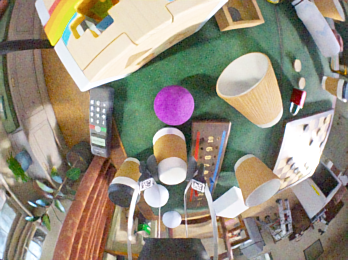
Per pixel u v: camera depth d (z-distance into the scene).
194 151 0.284
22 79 0.501
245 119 0.275
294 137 0.298
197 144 0.276
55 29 0.059
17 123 0.480
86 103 0.936
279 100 0.174
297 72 0.222
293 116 0.278
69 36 0.066
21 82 0.496
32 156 0.637
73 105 0.930
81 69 0.083
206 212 0.445
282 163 0.343
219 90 0.211
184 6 0.067
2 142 0.445
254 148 0.315
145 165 0.189
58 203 0.598
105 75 0.104
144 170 0.171
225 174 0.349
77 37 0.071
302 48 0.191
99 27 0.138
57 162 0.920
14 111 0.445
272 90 0.152
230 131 0.287
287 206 1.835
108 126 0.244
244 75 0.224
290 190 1.848
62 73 0.791
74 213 0.558
